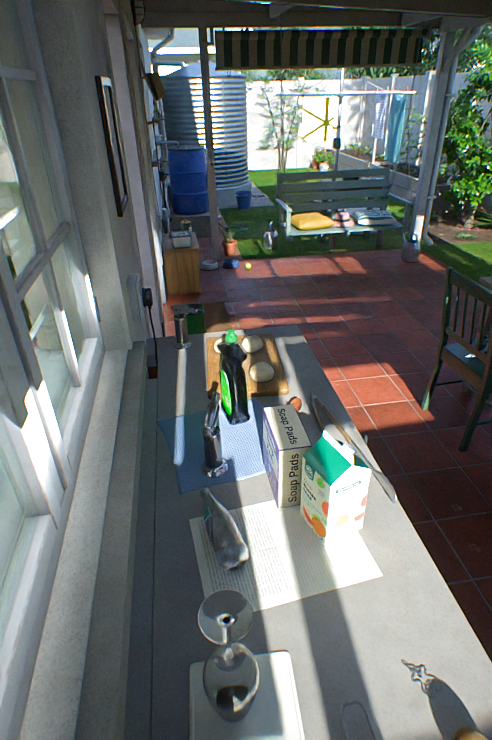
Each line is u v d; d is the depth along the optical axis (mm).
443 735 656
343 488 860
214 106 7164
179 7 4105
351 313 4019
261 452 1175
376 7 3608
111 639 609
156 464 1148
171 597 844
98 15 1407
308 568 889
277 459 947
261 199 8291
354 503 900
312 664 741
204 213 6166
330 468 864
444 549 1955
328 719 676
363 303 4199
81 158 1034
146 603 836
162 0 4061
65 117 989
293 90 10632
